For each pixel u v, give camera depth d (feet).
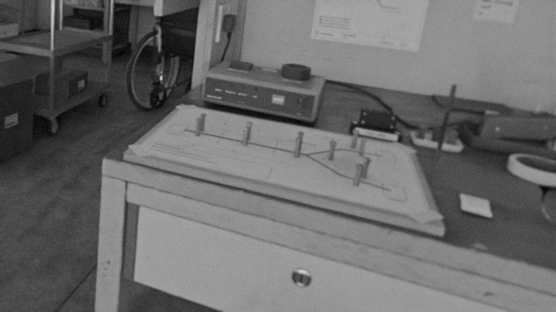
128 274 2.353
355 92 3.757
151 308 4.890
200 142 2.409
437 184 2.214
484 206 1.973
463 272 1.732
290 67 3.053
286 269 2.022
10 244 5.770
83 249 5.773
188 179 2.099
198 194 2.090
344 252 1.889
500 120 2.733
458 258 1.726
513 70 3.586
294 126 2.745
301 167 2.197
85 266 5.466
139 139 2.398
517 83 3.592
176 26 10.002
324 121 3.001
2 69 7.522
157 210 2.220
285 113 2.912
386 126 2.767
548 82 3.516
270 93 2.926
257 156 2.285
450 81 3.763
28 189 7.101
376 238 1.826
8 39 9.516
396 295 1.862
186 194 2.113
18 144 8.188
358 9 3.919
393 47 3.873
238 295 2.137
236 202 2.026
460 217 1.927
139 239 2.289
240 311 2.150
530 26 3.492
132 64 10.145
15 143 8.111
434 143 2.649
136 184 2.212
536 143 2.831
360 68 4.004
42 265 5.431
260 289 2.088
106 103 11.367
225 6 3.694
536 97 3.563
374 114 2.780
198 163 2.161
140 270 2.323
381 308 1.895
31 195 6.937
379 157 2.379
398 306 1.867
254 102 2.980
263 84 2.938
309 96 2.830
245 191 2.017
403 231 1.793
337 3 3.972
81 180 7.493
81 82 10.377
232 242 2.097
